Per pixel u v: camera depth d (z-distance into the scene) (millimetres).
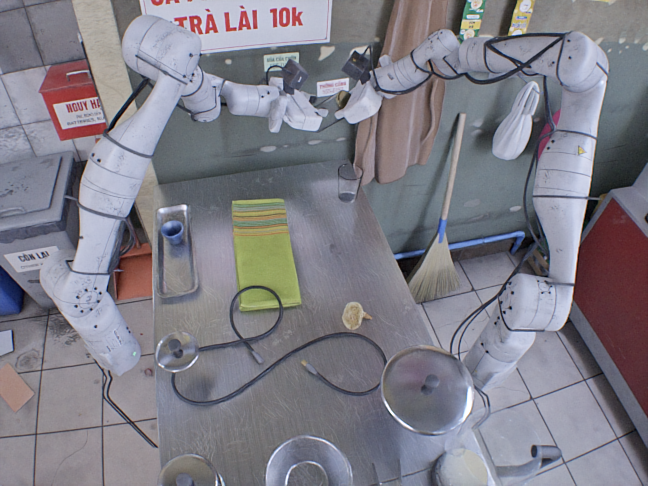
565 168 657
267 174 1349
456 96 1454
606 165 1973
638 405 1550
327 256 1139
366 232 1201
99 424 1605
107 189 630
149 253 2187
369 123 1394
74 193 1785
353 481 771
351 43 1220
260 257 1112
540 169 695
